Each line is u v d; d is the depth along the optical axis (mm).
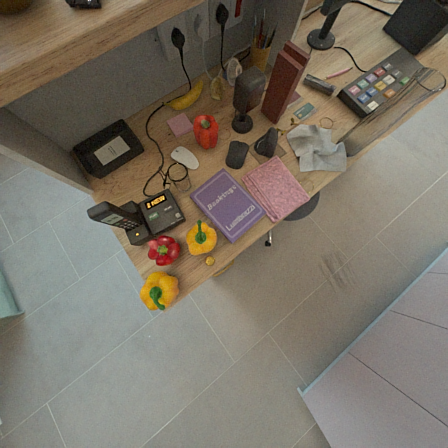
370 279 1141
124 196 478
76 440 957
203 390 1007
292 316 1093
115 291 1136
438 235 1204
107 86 441
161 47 446
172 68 506
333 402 811
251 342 1061
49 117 417
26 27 223
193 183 485
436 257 1170
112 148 500
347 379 855
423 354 743
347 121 529
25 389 1014
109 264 1176
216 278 1150
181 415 979
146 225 417
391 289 1125
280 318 1091
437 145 1369
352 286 1131
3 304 1024
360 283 1135
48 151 399
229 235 428
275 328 1078
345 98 528
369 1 653
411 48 580
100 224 1241
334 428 730
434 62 581
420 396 645
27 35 220
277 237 1210
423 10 522
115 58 406
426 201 1262
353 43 604
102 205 289
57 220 1251
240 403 990
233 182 461
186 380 1018
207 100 552
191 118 536
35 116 400
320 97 551
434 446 537
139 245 435
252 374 1023
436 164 1331
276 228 1225
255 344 1058
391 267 1157
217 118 535
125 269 1167
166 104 530
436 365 688
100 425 972
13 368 1039
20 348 1063
